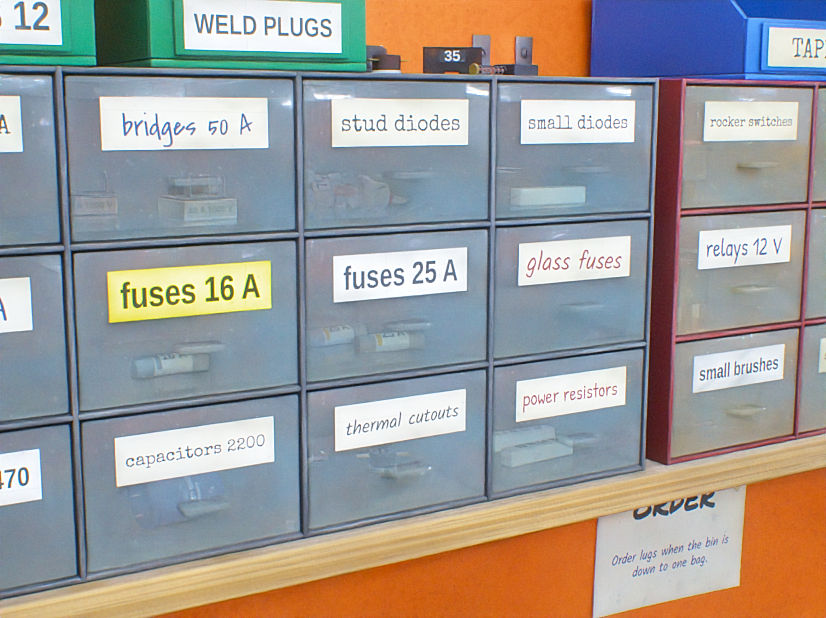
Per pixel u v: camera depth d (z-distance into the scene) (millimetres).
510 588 868
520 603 876
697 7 718
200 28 513
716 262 695
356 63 554
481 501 632
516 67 636
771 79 698
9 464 499
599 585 912
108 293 510
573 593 901
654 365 701
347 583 794
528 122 610
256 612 762
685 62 731
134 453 527
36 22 476
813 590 1049
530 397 638
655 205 688
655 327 698
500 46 794
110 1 556
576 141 628
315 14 537
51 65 485
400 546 600
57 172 496
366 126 562
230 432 549
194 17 511
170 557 548
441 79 585
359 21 551
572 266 639
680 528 949
